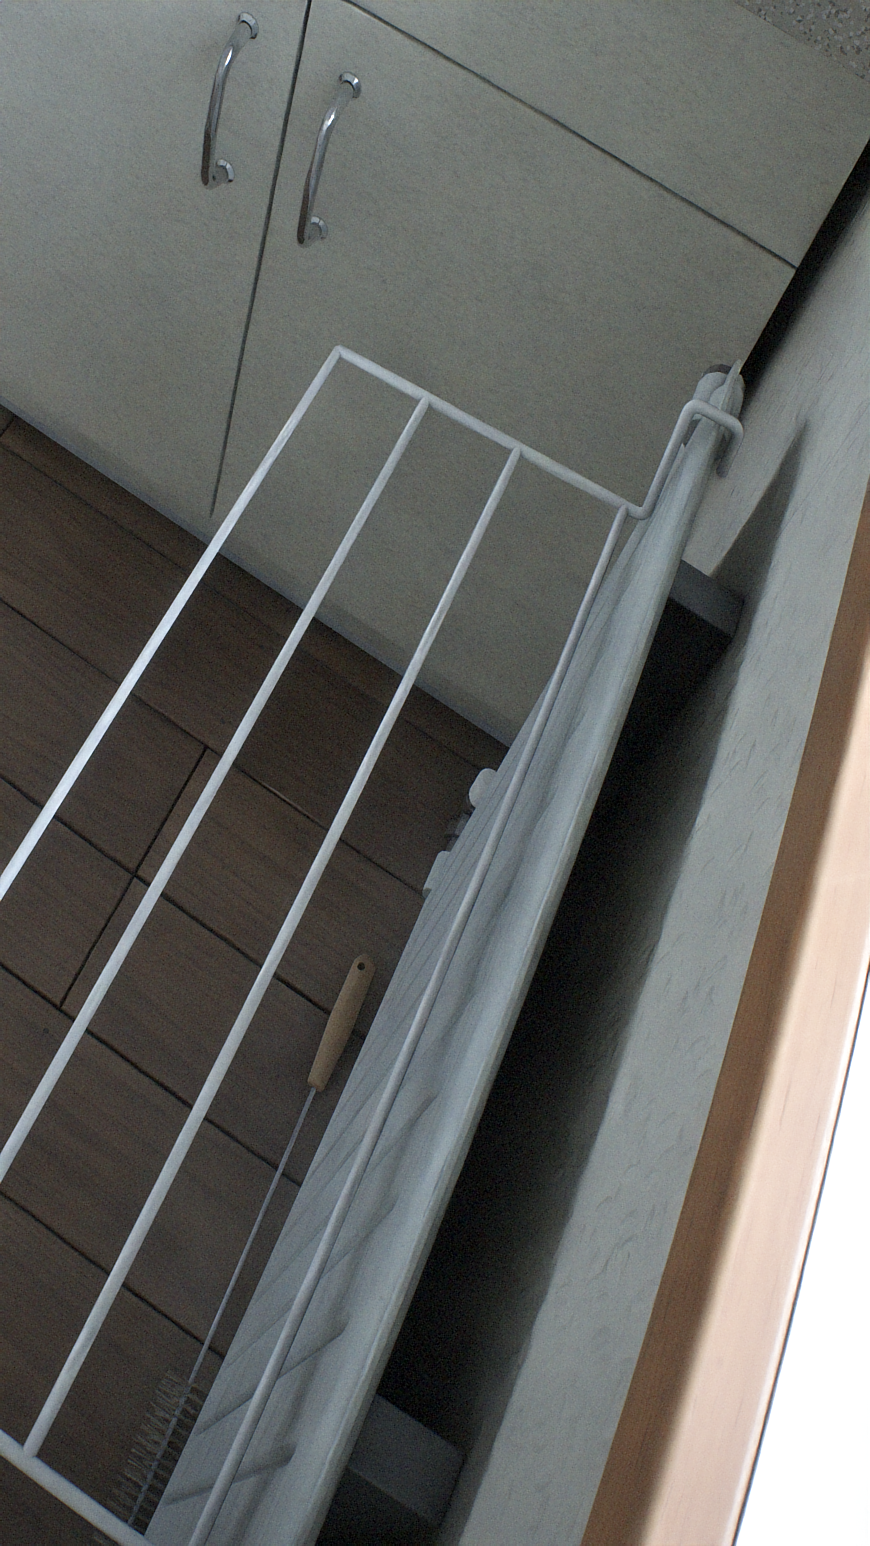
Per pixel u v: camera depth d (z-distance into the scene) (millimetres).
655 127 877
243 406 1263
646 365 997
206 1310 1115
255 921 1317
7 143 1210
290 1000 1280
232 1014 1261
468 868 854
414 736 1467
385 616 1346
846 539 507
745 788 491
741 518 774
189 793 1376
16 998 1226
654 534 663
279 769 1412
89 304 1289
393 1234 448
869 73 756
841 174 828
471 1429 438
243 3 985
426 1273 651
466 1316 526
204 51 1031
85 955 1262
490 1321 486
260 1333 764
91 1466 1029
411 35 930
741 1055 296
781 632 547
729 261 908
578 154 919
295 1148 1206
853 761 327
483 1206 598
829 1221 263
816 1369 246
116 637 1456
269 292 1154
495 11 885
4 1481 1009
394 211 1032
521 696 1312
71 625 1452
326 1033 1249
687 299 944
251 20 987
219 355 1237
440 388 1120
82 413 1403
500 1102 679
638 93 868
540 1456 358
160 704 1423
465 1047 494
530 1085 625
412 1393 551
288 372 1203
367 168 1020
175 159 1116
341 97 970
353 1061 1261
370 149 1008
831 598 491
